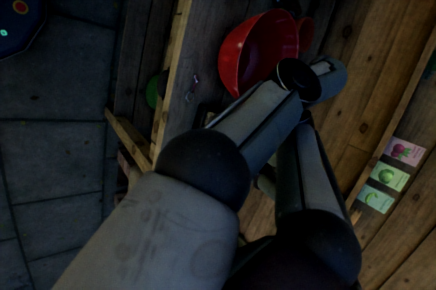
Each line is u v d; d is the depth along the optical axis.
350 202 0.535
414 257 0.533
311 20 0.605
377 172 0.547
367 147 0.653
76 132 1.126
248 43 0.589
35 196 1.096
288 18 0.463
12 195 0.999
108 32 1.010
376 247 0.622
